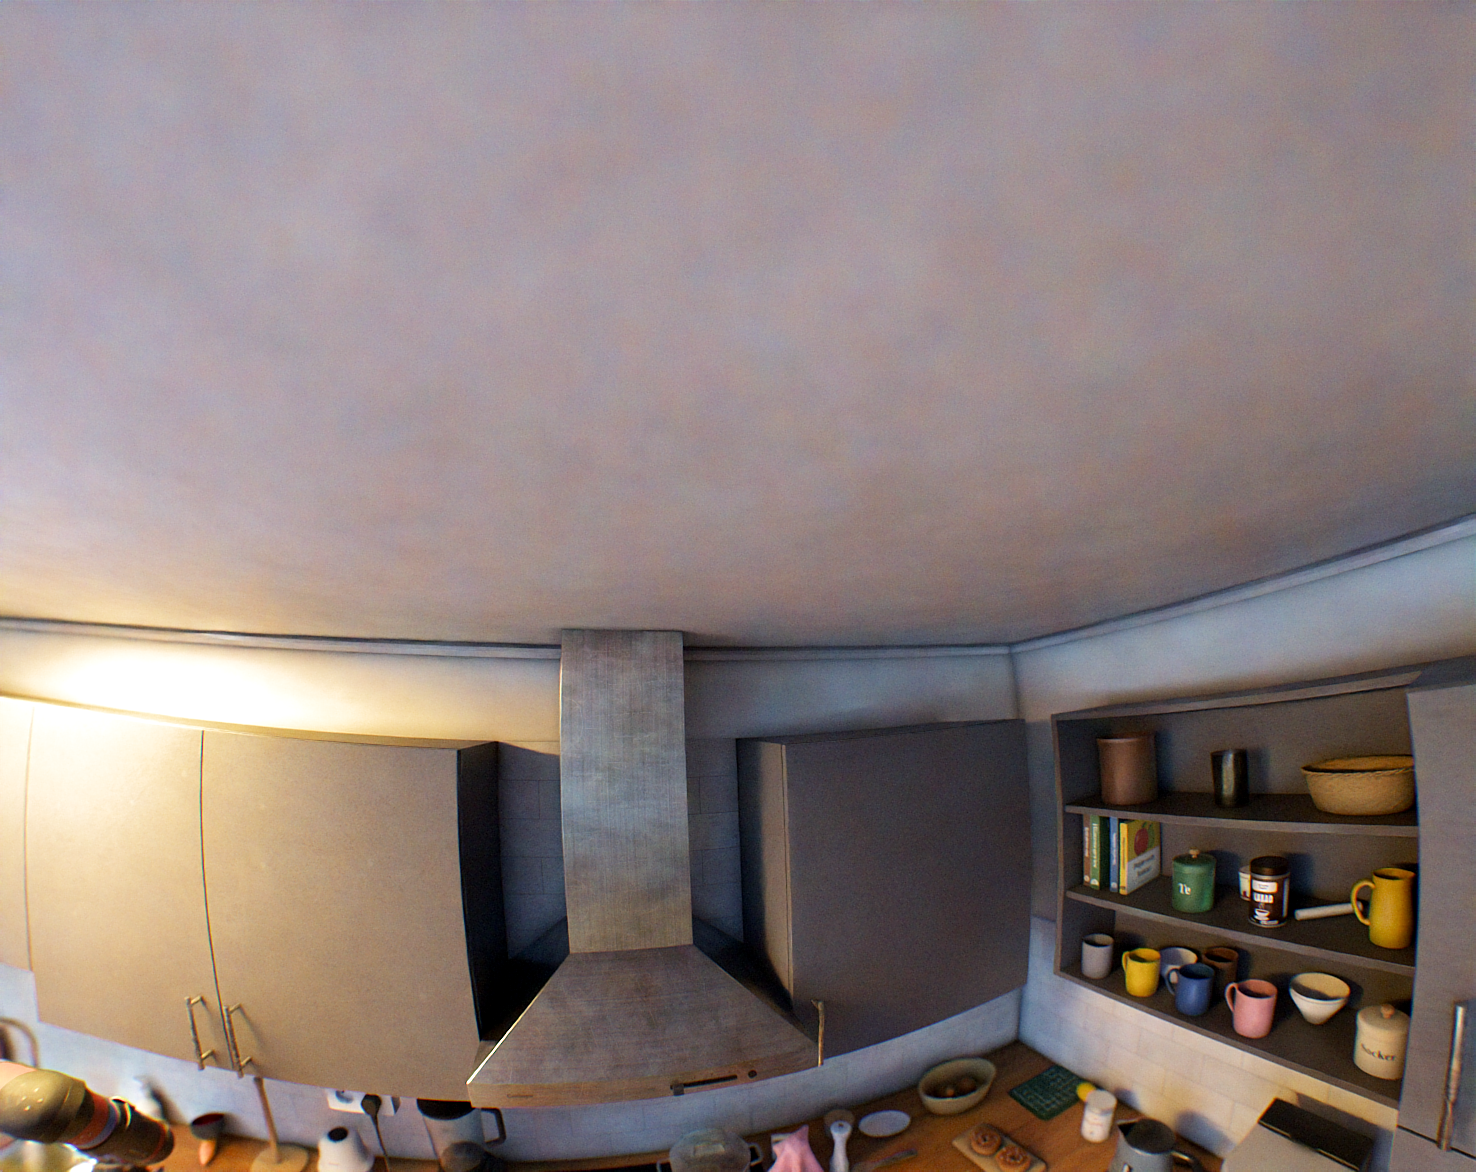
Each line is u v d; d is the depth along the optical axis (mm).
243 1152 503
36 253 75
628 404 275
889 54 90
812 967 811
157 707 836
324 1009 555
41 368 123
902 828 935
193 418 210
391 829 696
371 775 711
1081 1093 812
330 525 401
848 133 118
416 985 625
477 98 96
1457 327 106
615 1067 579
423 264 157
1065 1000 1062
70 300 101
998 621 1081
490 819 964
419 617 826
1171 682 979
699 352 234
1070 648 1317
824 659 1371
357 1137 593
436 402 251
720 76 100
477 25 74
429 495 366
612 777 910
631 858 876
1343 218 90
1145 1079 719
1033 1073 987
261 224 114
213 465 265
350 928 622
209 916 535
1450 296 94
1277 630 718
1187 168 101
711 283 188
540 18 76
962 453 335
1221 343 185
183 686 877
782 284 190
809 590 728
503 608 776
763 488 393
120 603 619
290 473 299
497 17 73
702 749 1213
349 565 519
